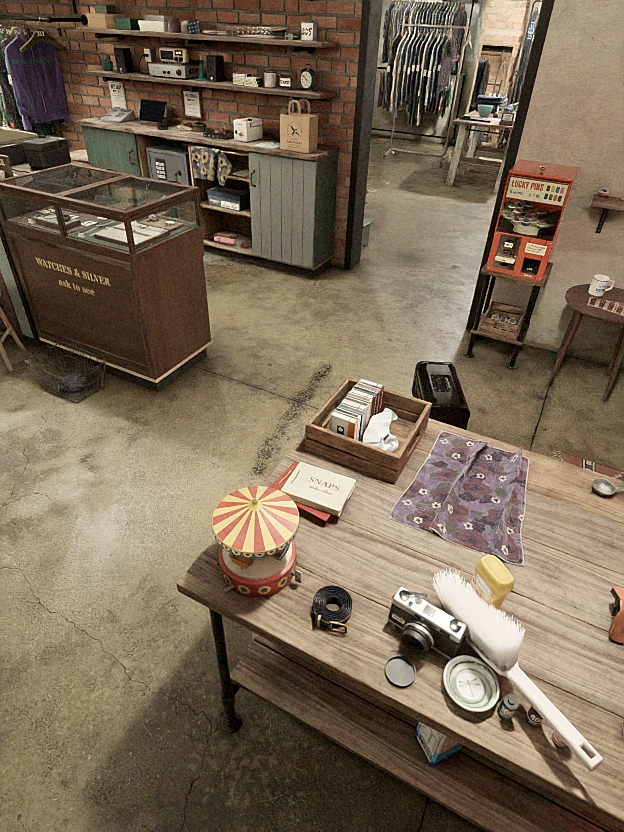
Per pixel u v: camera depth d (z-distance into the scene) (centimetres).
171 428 257.9
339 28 336.1
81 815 133.6
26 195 244.6
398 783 141.7
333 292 389.9
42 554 196.5
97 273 250.3
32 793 136.9
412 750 131.0
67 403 271.1
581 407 283.9
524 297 322.1
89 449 243.7
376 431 139.2
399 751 130.7
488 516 124.1
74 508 215.0
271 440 253.3
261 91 355.7
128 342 267.3
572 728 80.4
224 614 104.1
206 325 298.3
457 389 252.9
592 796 79.7
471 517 123.7
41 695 156.5
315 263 400.0
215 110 407.5
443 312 369.8
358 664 94.9
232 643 171.5
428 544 117.1
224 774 142.0
